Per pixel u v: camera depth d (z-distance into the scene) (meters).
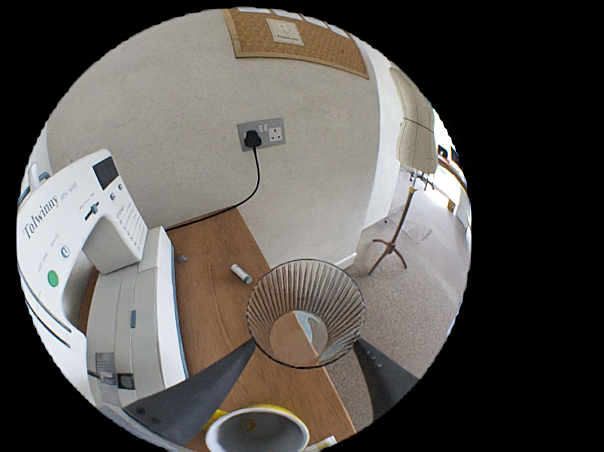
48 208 0.083
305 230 0.760
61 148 0.251
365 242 1.255
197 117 0.381
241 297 0.298
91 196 0.169
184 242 0.447
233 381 0.073
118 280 0.261
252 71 0.330
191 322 0.271
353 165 0.618
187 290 0.327
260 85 0.363
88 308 0.304
